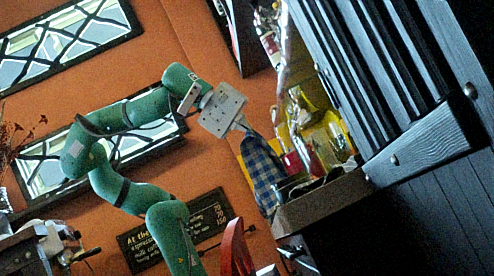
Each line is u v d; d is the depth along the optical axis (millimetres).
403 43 864
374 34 923
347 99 1243
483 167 797
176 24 4455
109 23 4523
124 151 4532
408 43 783
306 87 3221
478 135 748
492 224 861
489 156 764
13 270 3218
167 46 4492
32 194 4437
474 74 699
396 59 871
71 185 4387
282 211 1426
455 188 936
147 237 4350
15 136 4452
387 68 921
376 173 1294
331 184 1428
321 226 1450
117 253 4352
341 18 1092
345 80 1182
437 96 771
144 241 4348
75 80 4483
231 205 4367
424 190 1096
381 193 1444
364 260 1440
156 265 4338
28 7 4544
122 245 4341
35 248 3222
